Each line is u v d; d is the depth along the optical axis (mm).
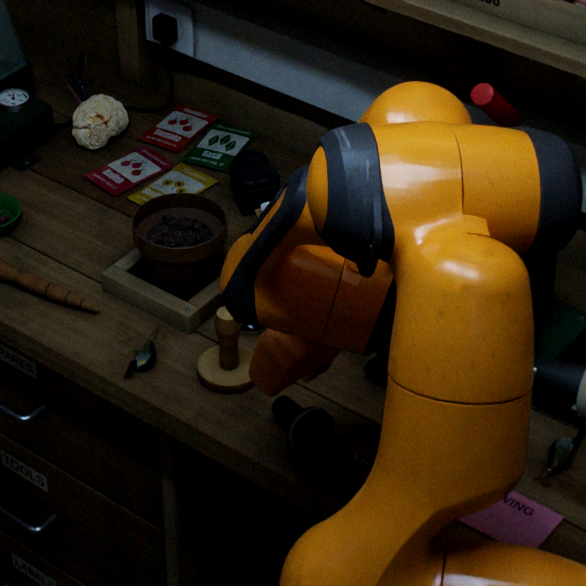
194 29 2625
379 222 1329
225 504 2344
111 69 2865
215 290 2261
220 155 2573
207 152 2582
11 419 2418
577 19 1952
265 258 1672
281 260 1670
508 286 1288
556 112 2296
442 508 1307
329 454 2037
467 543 1370
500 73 2331
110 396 2178
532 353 1315
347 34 2485
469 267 1288
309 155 2640
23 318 2272
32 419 2325
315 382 2145
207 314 2249
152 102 2719
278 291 1719
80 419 2302
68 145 2622
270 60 2545
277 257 1663
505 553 1357
